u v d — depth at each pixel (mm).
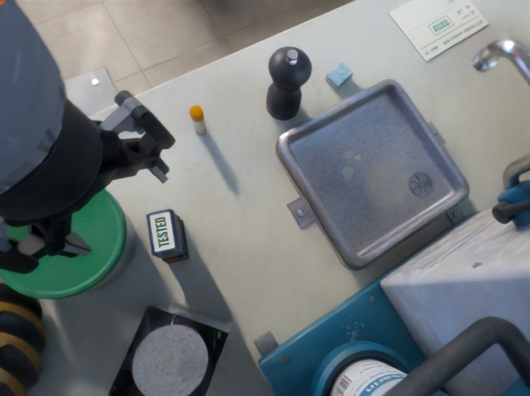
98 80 1484
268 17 1692
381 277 546
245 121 596
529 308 267
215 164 571
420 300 429
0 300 430
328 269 559
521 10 745
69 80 1466
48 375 471
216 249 541
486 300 310
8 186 186
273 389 480
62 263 430
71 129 217
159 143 316
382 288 524
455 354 211
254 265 543
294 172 557
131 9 1596
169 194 550
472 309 337
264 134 596
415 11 699
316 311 541
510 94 690
